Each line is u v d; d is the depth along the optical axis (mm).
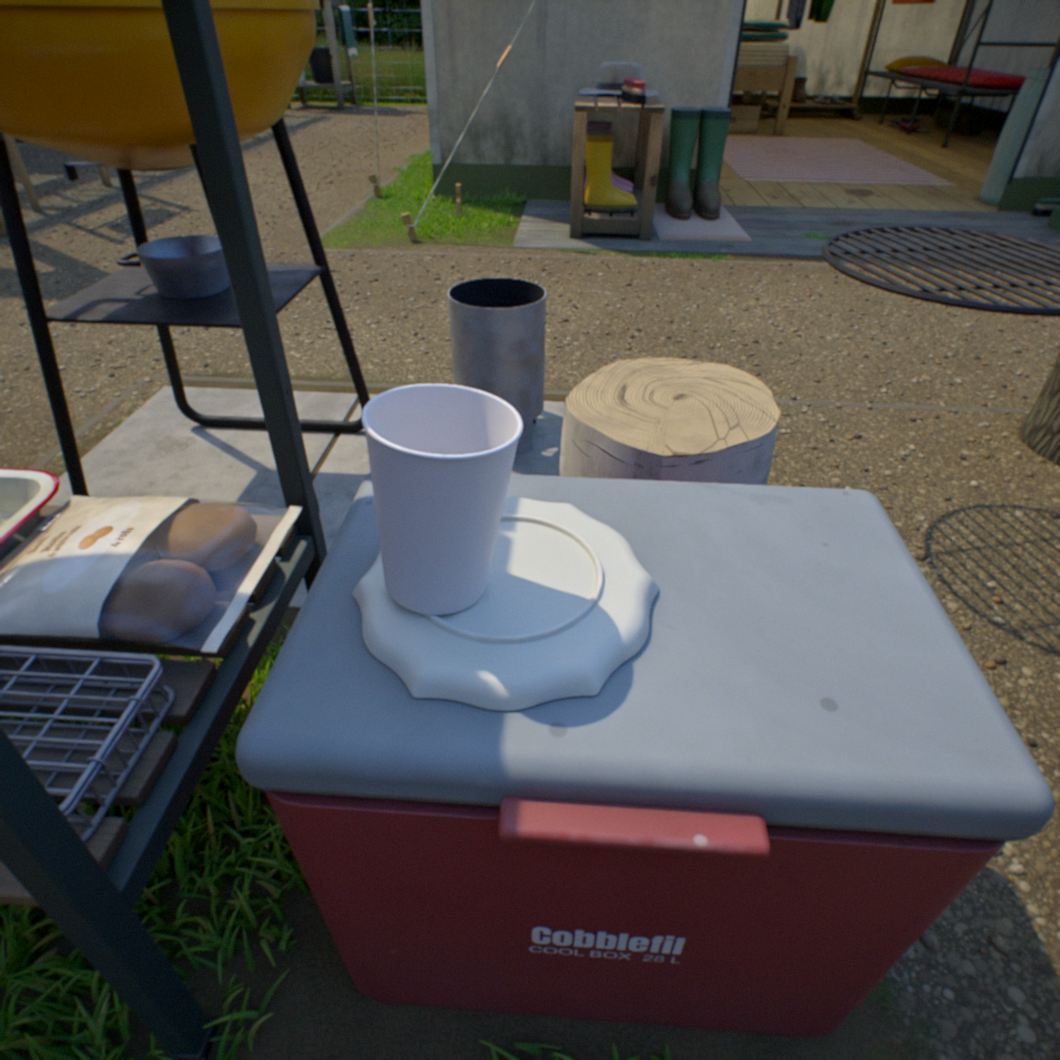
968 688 405
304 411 1437
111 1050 535
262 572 613
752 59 4627
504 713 387
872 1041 564
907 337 1808
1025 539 1113
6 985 571
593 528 502
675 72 2765
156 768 492
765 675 411
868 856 382
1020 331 1860
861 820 362
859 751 369
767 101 5785
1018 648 919
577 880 422
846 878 399
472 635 410
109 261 2291
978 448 1348
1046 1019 578
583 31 2704
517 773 363
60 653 522
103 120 756
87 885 398
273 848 689
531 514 516
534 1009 564
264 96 839
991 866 682
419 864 423
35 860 360
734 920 441
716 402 826
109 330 1801
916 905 413
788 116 5794
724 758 365
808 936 448
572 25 2695
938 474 1270
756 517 541
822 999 511
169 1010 492
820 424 1422
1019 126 2900
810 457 1314
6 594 564
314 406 1456
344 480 1226
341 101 5903
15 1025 553
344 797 394
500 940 485
